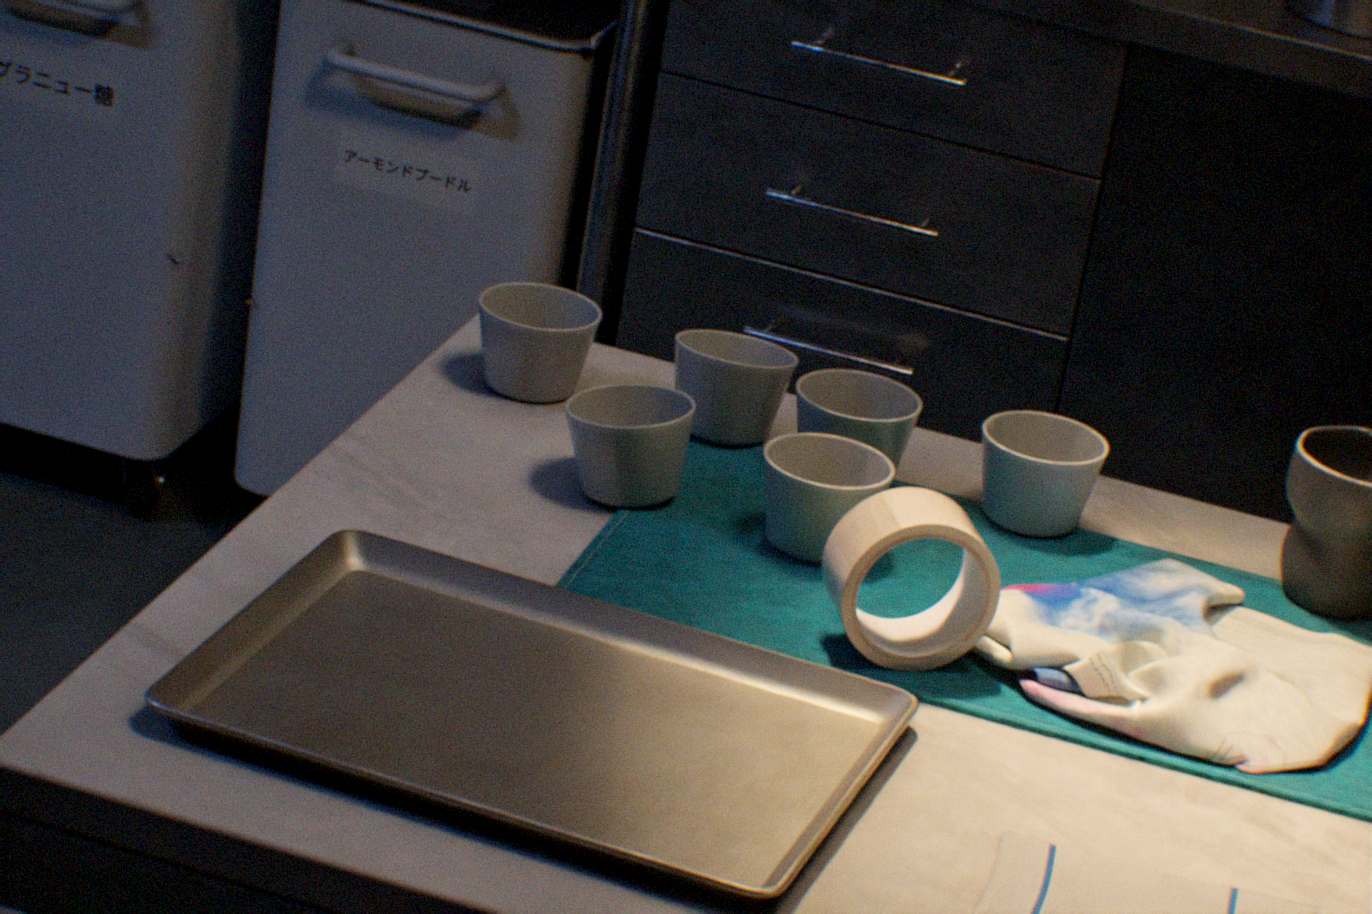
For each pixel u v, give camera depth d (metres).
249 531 2.395
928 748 2.272
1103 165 3.784
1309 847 2.231
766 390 2.591
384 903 2.055
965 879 2.139
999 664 2.354
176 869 2.087
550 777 2.171
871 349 3.918
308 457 4.210
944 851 2.164
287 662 2.247
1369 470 2.542
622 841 2.119
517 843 2.102
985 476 2.552
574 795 2.157
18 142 4.181
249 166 4.291
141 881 2.099
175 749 2.138
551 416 2.620
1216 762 2.301
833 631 2.382
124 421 4.262
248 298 4.402
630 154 3.950
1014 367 3.880
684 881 2.079
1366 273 3.742
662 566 2.429
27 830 2.107
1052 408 3.883
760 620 2.381
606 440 2.471
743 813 2.167
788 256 3.911
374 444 2.538
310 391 4.181
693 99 3.884
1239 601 2.499
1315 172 3.724
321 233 4.112
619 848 2.077
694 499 2.525
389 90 4.032
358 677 2.243
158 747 2.137
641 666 2.309
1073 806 2.234
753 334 3.902
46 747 2.118
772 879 2.103
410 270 4.096
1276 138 3.724
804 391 2.583
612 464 2.479
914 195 3.850
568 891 2.065
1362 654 2.437
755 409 2.594
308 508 2.437
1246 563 2.574
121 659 2.222
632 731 2.234
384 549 2.371
